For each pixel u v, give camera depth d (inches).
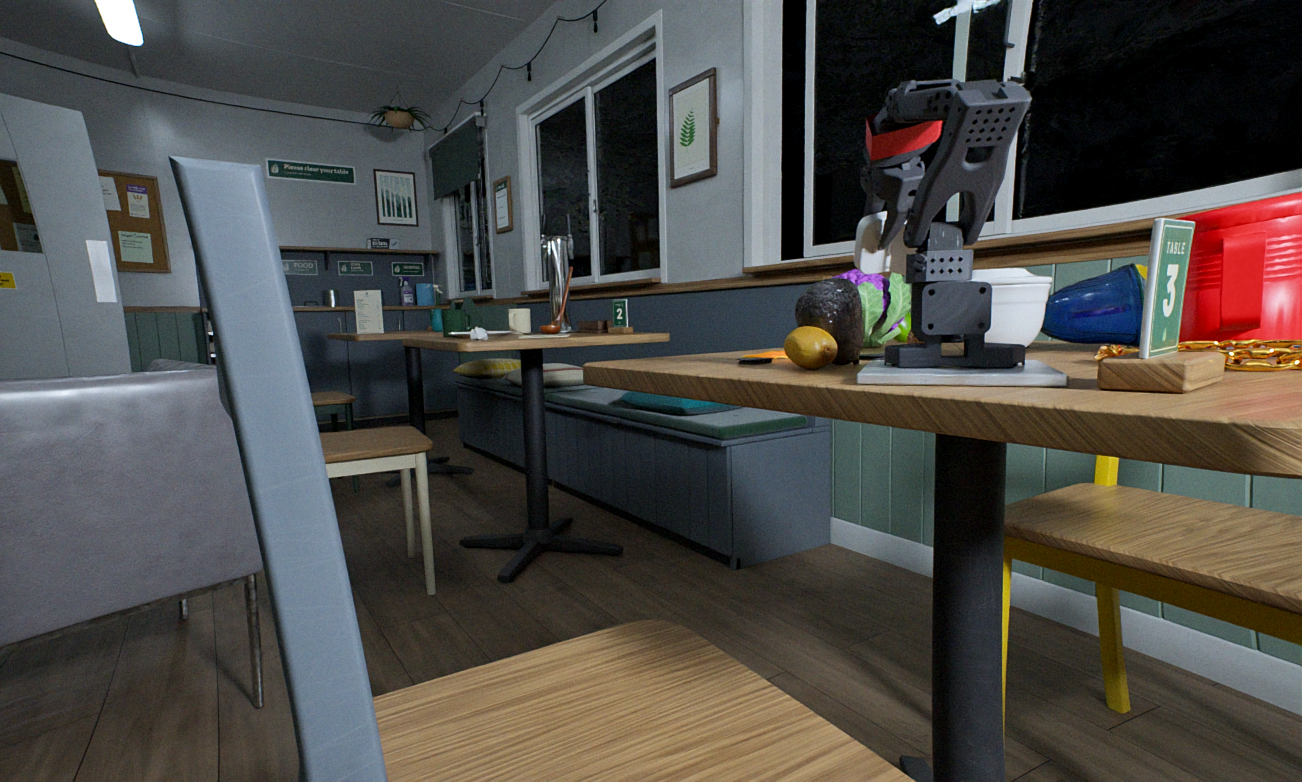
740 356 37.82
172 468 52.64
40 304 162.16
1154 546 40.63
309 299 218.23
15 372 161.20
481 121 185.82
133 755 55.06
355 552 96.87
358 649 11.17
